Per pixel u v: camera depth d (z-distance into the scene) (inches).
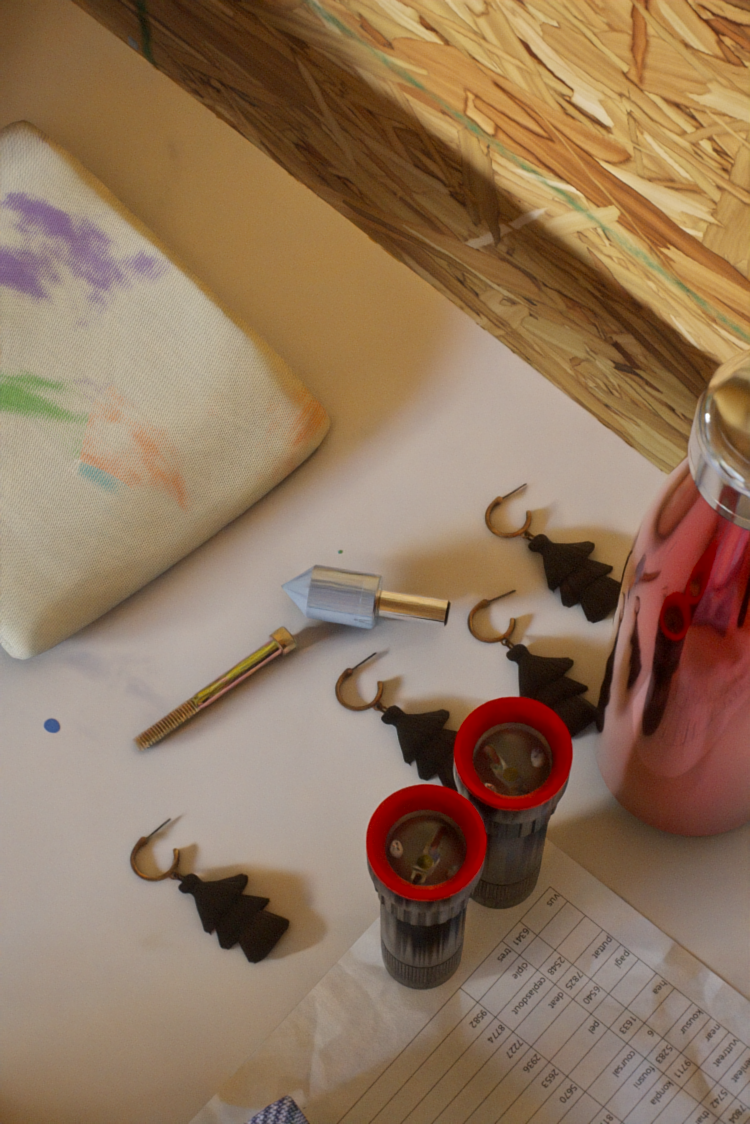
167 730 37.00
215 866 36.34
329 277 40.34
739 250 37.52
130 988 35.60
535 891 36.17
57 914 36.04
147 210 40.87
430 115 41.56
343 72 42.72
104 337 38.92
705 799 34.61
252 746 37.09
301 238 40.64
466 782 31.77
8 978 35.66
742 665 30.55
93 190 39.76
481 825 31.54
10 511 37.66
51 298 39.15
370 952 35.80
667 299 40.17
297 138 45.89
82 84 41.88
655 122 36.68
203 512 38.13
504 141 40.37
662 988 35.58
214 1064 35.15
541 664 37.35
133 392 38.51
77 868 36.33
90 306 39.14
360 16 40.87
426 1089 35.00
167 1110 34.89
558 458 39.02
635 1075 35.07
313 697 37.41
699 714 31.98
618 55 36.12
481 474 38.91
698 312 39.74
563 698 37.18
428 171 43.05
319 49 42.75
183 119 41.59
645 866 36.33
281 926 35.82
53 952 35.81
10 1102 34.93
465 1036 35.30
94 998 35.54
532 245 42.21
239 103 46.63
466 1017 35.42
